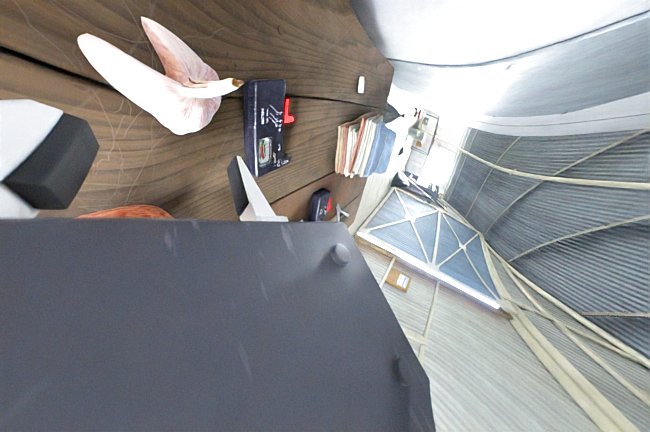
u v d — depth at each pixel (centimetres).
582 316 337.0
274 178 26.6
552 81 51.5
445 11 28.6
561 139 391.7
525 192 415.5
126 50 9.0
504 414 199.2
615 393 254.4
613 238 335.3
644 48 43.9
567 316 332.9
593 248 343.9
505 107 74.6
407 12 29.1
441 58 41.8
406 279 351.0
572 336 293.9
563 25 34.1
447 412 183.8
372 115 42.7
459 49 37.1
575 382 238.5
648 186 322.9
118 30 8.8
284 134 24.1
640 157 341.6
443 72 48.6
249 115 16.8
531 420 203.2
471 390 203.2
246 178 8.1
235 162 8.4
